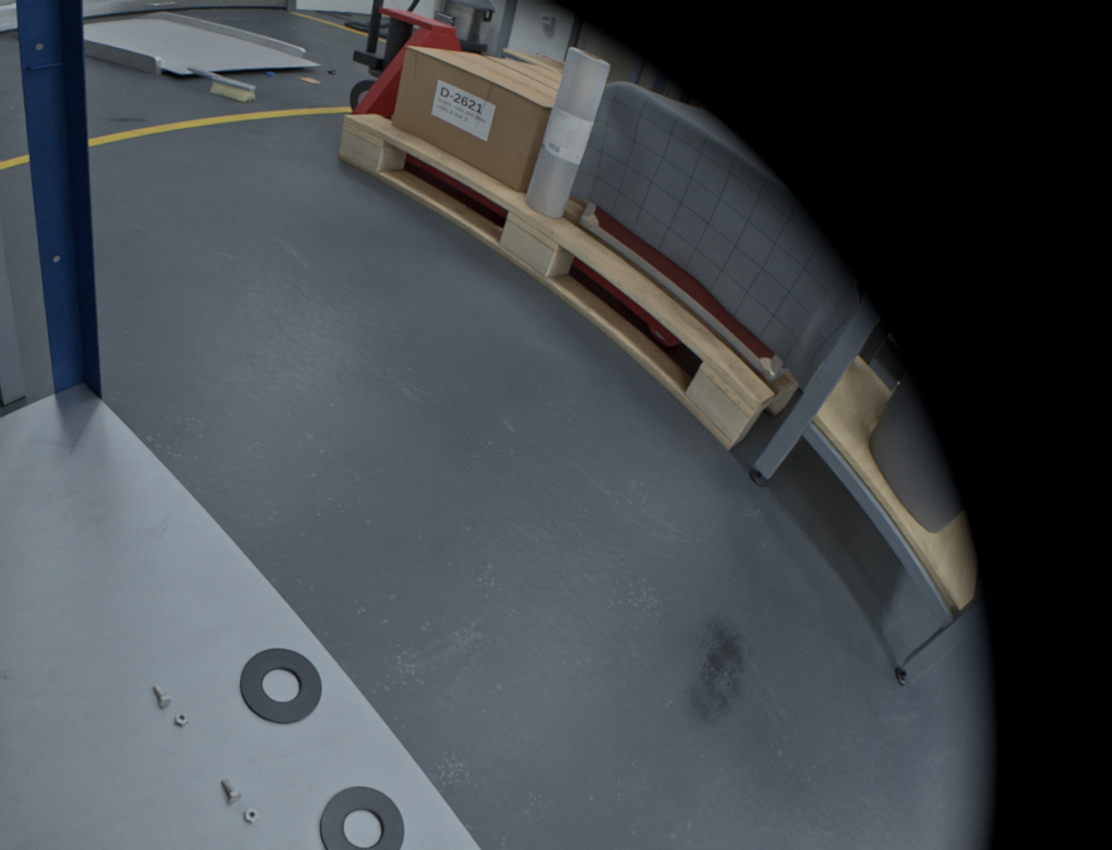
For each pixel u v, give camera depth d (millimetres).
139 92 1688
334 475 977
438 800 617
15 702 649
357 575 911
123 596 692
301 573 910
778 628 910
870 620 936
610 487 1000
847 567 985
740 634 900
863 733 839
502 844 776
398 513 954
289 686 657
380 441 1008
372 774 626
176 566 706
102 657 667
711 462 1054
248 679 655
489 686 853
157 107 1614
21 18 376
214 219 1277
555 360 1129
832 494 1071
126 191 1335
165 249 1218
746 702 854
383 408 1039
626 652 878
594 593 914
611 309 1205
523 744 824
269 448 995
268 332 1108
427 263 1241
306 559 919
